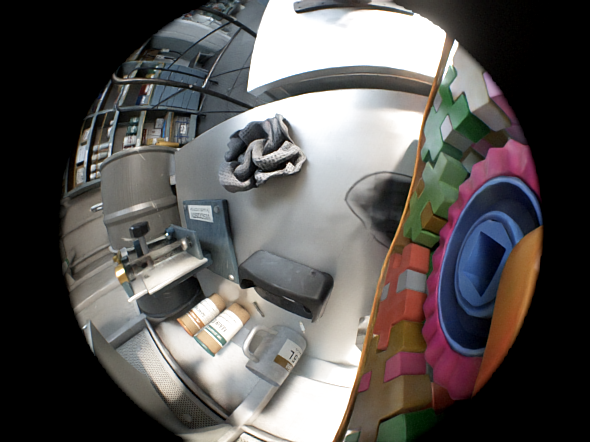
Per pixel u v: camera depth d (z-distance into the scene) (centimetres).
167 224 36.3
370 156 12.9
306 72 10.1
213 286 34.8
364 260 16.3
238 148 16.5
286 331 25.4
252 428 8.6
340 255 17.4
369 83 10.8
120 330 14.9
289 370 19.3
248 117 16.6
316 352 26.4
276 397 21.1
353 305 18.7
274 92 14.2
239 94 104.8
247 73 93.1
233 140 15.9
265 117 15.7
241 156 16.8
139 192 24.7
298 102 13.6
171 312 34.7
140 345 18.2
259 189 19.2
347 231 16.2
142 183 25.1
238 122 17.4
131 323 21.9
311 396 21.7
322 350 25.2
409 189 12.1
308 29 6.6
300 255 19.7
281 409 17.3
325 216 16.7
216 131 19.5
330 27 5.7
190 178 25.8
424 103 8.1
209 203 22.9
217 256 26.4
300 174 16.4
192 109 114.1
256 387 20.3
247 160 15.0
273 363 18.7
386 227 14.2
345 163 14.1
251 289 26.9
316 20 5.3
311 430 10.3
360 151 13.1
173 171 37.9
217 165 21.3
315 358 27.3
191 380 18.4
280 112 14.8
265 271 17.4
